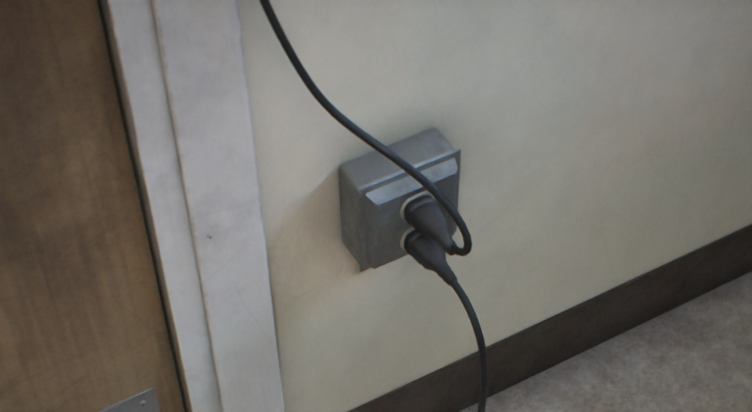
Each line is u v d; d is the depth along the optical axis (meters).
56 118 0.985
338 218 1.236
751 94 1.456
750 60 1.409
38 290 1.099
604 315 1.626
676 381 1.640
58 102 0.975
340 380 1.428
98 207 1.069
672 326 1.693
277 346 1.326
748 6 1.339
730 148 1.513
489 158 1.292
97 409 1.247
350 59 1.100
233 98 1.041
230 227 1.143
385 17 1.088
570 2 1.194
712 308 1.712
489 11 1.147
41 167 1.010
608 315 1.631
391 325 1.405
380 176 1.173
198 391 1.289
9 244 1.047
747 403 1.623
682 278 1.664
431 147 1.196
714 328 1.692
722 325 1.696
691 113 1.421
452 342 1.492
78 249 1.090
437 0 1.105
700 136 1.462
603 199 1.449
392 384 1.488
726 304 1.717
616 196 1.458
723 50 1.370
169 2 0.945
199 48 0.988
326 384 1.419
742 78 1.425
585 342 1.649
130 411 1.273
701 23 1.318
